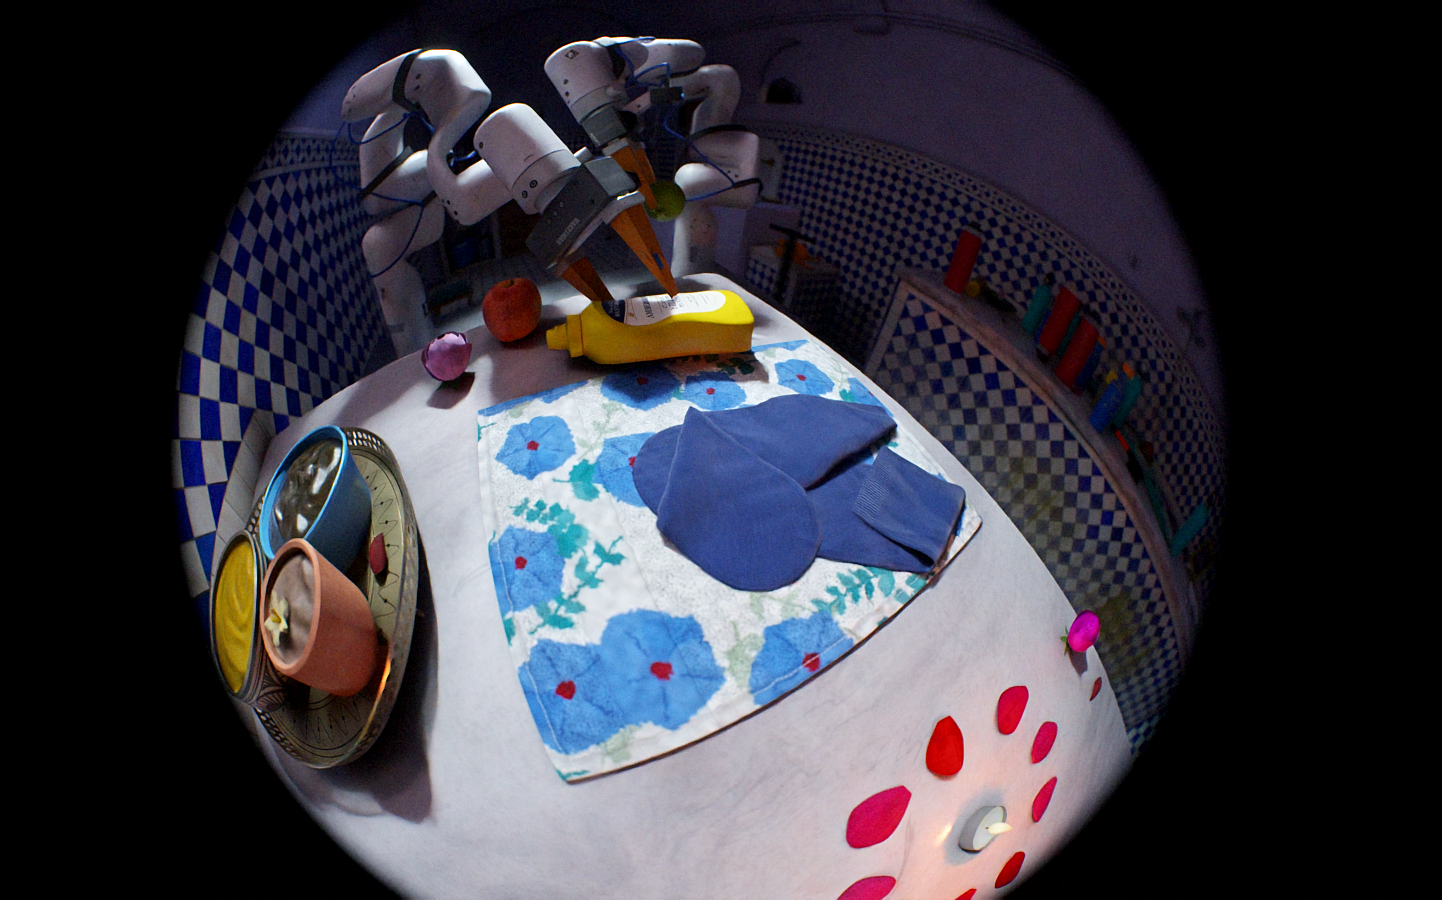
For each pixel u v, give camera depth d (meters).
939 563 0.214
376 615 0.124
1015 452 0.726
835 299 1.925
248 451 0.133
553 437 0.255
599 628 0.170
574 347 0.295
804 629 0.180
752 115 1.694
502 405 0.272
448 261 2.423
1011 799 0.070
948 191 1.013
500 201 0.291
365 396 0.267
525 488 0.222
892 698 0.153
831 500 0.242
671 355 0.316
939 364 0.880
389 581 0.141
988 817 0.064
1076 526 0.554
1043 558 0.673
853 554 0.214
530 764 0.112
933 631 0.182
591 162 0.223
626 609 0.179
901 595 0.197
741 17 1.033
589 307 0.291
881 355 1.060
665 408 0.288
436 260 2.201
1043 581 0.204
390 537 0.160
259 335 0.148
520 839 0.075
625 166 0.321
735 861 0.084
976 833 0.057
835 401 0.316
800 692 0.158
